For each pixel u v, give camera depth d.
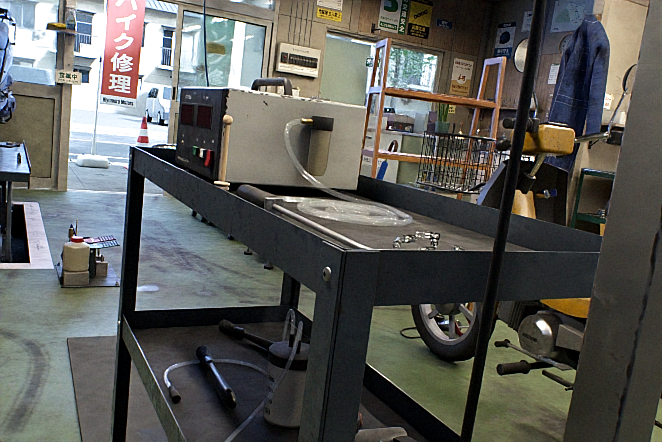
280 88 6.205
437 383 2.203
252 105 0.872
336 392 0.409
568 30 6.283
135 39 7.649
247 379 0.984
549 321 1.875
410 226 0.765
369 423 0.887
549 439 1.879
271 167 0.904
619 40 4.144
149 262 3.387
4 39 3.819
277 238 0.493
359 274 0.399
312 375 0.421
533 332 1.884
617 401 0.390
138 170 1.023
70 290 2.738
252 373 1.009
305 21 6.226
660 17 0.372
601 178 4.336
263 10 5.988
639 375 0.388
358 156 0.970
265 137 0.890
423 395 2.086
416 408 0.895
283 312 1.289
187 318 1.191
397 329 2.756
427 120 5.785
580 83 4.056
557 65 6.395
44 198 4.986
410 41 6.854
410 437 0.861
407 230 0.730
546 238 0.690
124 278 1.094
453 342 2.376
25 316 2.360
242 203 0.568
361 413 0.915
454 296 0.447
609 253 0.398
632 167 0.386
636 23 4.188
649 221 0.374
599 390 0.402
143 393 1.836
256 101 0.873
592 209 4.357
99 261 3.000
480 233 0.786
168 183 0.830
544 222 0.694
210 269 3.398
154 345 1.076
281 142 0.904
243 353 1.089
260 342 1.117
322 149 0.938
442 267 0.436
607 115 4.060
